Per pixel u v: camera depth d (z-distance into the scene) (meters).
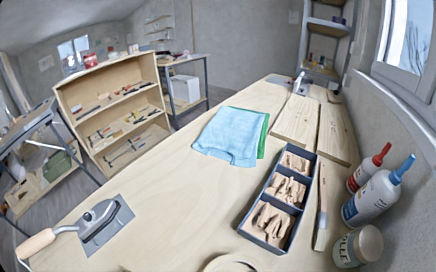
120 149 1.393
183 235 0.206
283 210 0.233
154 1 2.632
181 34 2.791
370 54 0.432
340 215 0.206
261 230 0.207
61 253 0.109
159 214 0.234
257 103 0.600
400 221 0.087
